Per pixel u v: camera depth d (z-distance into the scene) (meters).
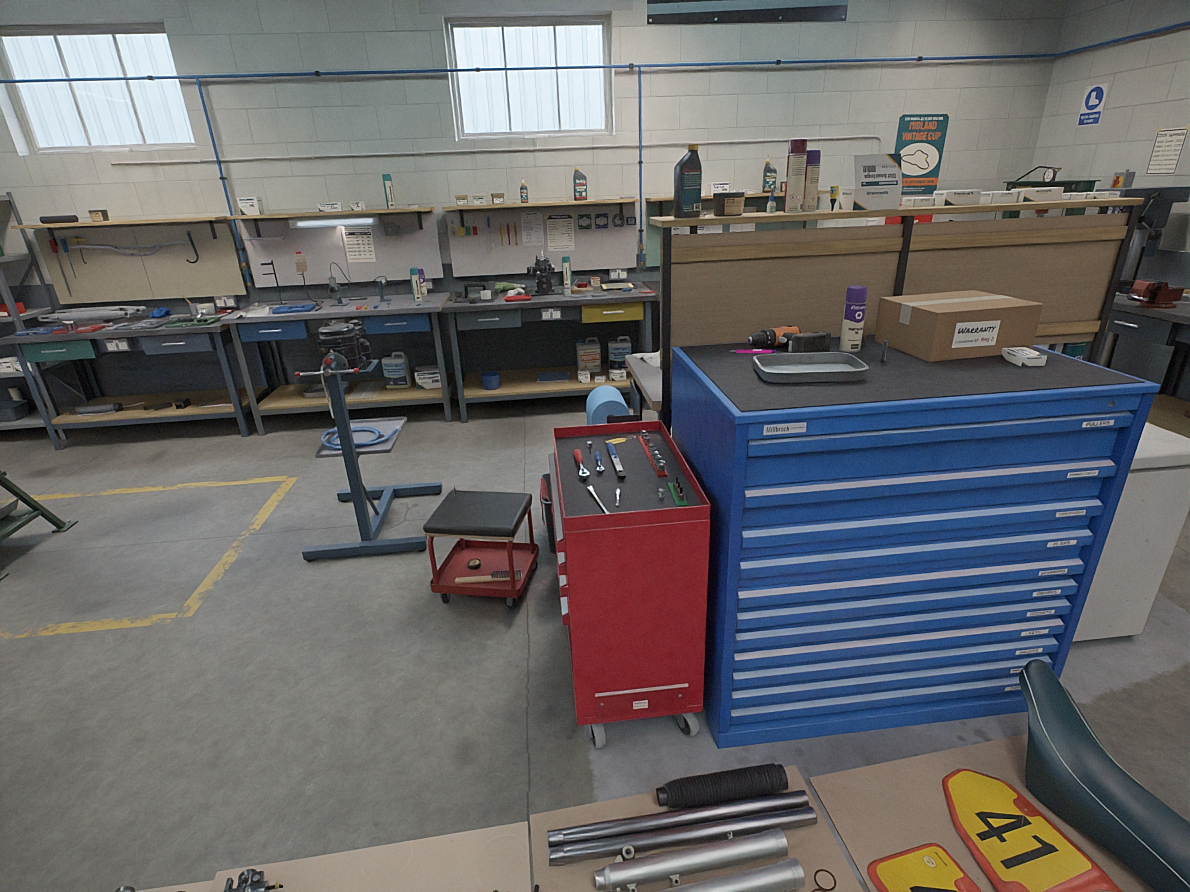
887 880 1.566
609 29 4.549
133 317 4.763
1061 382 1.652
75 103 4.378
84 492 3.887
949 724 2.023
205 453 4.405
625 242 4.996
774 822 1.697
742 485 1.601
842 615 1.816
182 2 4.123
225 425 4.929
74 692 2.302
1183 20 3.898
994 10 4.666
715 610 1.861
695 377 1.878
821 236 2.188
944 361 1.871
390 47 4.346
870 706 1.976
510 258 4.948
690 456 2.028
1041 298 2.370
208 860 1.700
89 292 4.713
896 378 1.736
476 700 2.193
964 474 1.684
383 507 3.423
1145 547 2.150
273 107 4.409
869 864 1.617
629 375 5.022
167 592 2.865
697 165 2.126
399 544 3.075
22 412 4.816
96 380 5.001
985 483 1.688
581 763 1.939
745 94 4.704
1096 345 2.459
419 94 4.474
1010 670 1.981
